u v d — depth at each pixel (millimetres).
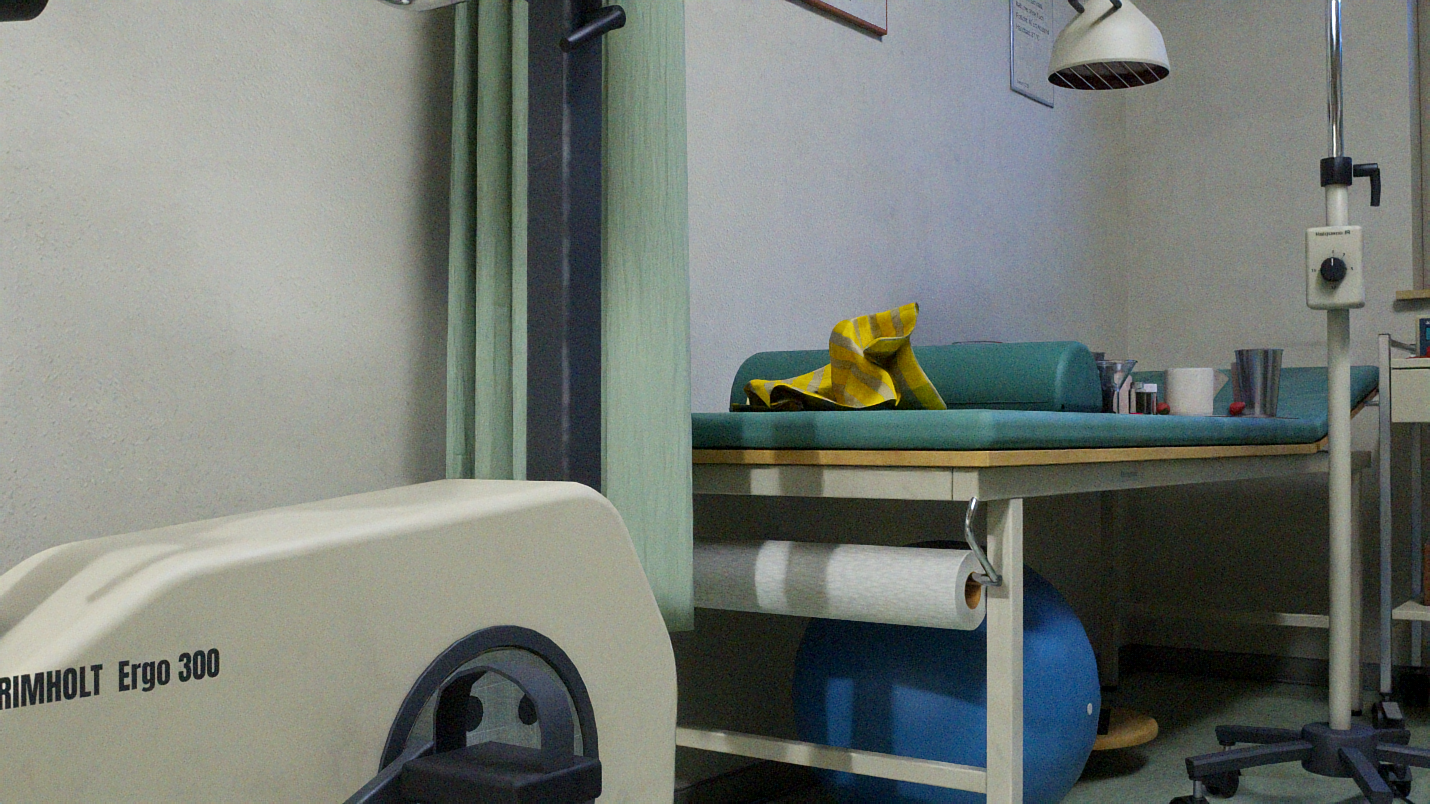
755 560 1766
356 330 1694
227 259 1553
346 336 1682
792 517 2430
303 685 915
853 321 1811
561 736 900
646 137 1588
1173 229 3616
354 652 950
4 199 1354
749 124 2343
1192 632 3572
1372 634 3320
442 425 1802
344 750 942
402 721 980
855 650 1950
